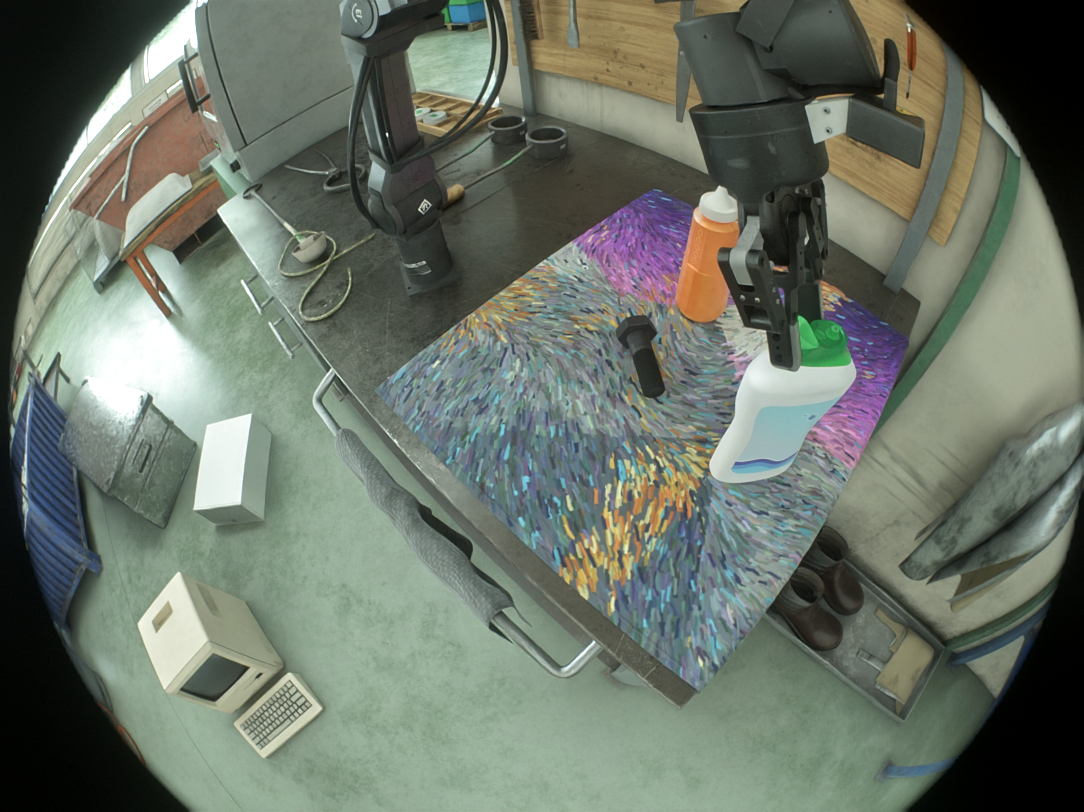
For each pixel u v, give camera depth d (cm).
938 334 54.4
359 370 56.3
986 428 55.7
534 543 43.6
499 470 47.8
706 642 37.0
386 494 52.6
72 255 297.5
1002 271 39.3
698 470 46.1
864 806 65.9
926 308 56.5
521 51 77.5
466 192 75.4
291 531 131.5
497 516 45.2
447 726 100.1
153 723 86.9
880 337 53.2
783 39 14.3
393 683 106.6
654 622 38.7
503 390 52.9
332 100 99.3
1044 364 37.5
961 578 70.1
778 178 20.1
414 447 50.0
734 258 22.0
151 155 162.8
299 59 82.9
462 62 359.2
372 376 55.6
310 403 157.0
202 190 174.8
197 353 179.2
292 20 71.8
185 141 177.8
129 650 103.3
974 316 48.6
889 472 83.6
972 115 26.5
